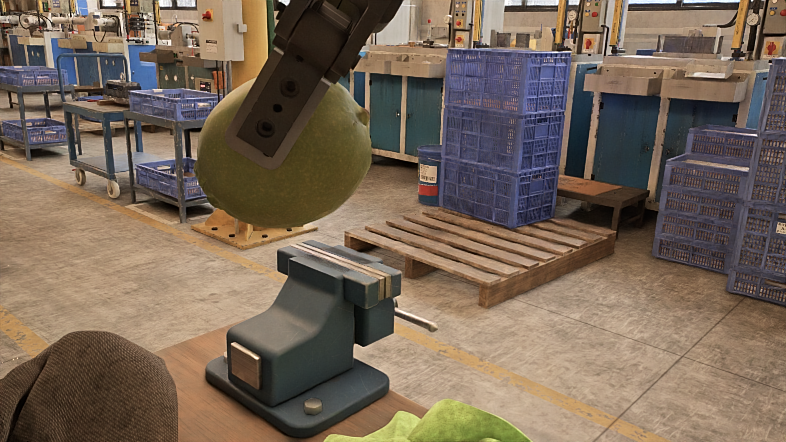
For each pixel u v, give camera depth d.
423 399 2.169
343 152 0.241
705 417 2.124
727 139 3.562
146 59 7.879
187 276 3.175
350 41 0.185
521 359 2.455
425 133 5.449
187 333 2.590
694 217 3.441
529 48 4.973
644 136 4.197
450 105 3.840
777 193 2.939
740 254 3.098
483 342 2.580
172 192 4.112
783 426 2.094
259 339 0.616
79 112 4.565
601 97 4.341
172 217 4.139
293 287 0.672
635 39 5.785
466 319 2.782
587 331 2.704
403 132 5.606
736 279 3.125
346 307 0.648
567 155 4.599
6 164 5.504
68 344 0.588
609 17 4.703
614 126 4.319
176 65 7.876
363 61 5.469
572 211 4.542
